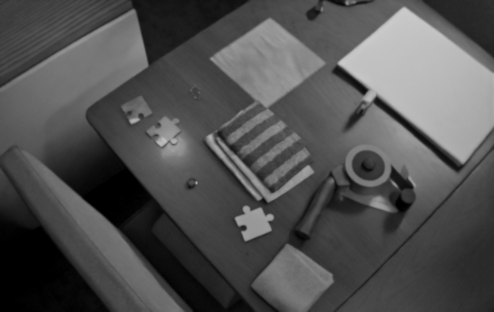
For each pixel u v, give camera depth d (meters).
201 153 1.216
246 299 1.059
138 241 1.414
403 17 1.390
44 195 0.829
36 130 1.512
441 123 1.234
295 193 1.169
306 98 1.287
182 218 1.142
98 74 1.516
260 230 1.124
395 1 1.446
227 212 1.148
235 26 1.394
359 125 1.251
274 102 1.279
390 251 1.105
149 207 1.464
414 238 1.119
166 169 1.196
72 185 1.870
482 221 1.135
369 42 1.349
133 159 1.208
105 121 1.256
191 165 1.201
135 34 1.491
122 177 2.022
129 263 0.914
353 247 1.110
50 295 1.800
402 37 1.359
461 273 1.079
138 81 1.310
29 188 0.836
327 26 1.396
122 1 1.410
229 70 1.324
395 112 1.266
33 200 0.827
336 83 1.308
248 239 1.114
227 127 1.217
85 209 0.947
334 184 1.137
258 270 1.088
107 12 1.392
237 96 1.289
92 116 1.263
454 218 1.139
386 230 1.127
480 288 1.061
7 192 1.633
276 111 1.269
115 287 0.760
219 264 1.094
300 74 1.319
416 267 1.088
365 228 1.130
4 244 1.847
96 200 1.976
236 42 1.366
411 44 1.348
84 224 0.830
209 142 1.216
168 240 1.368
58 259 1.864
